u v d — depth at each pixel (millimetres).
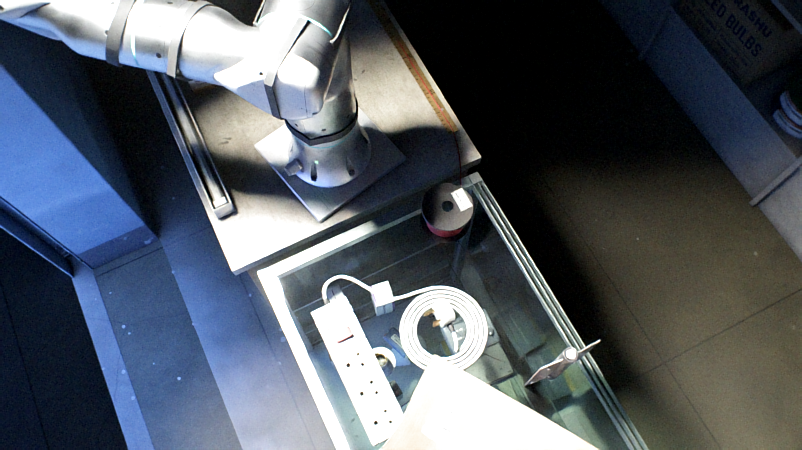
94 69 2500
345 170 1266
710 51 2131
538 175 2309
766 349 2073
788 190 2096
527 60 2489
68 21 910
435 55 2503
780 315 2113
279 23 907
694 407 2011
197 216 2269
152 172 2334
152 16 905
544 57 2493
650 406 2014
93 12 905
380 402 1109
